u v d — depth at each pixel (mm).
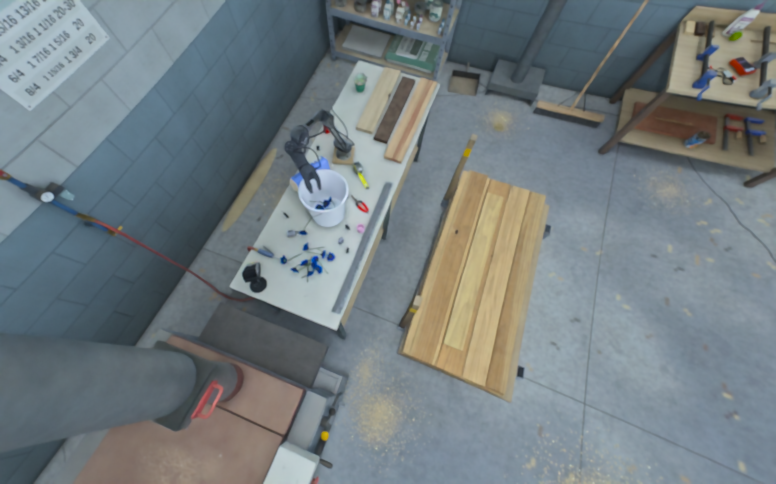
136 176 2074
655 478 2300
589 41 3198
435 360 2117
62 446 2359
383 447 2327
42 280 1815
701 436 2396
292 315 2673
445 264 2347
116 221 2060
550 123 3454
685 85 2626
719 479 2313
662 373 2537
